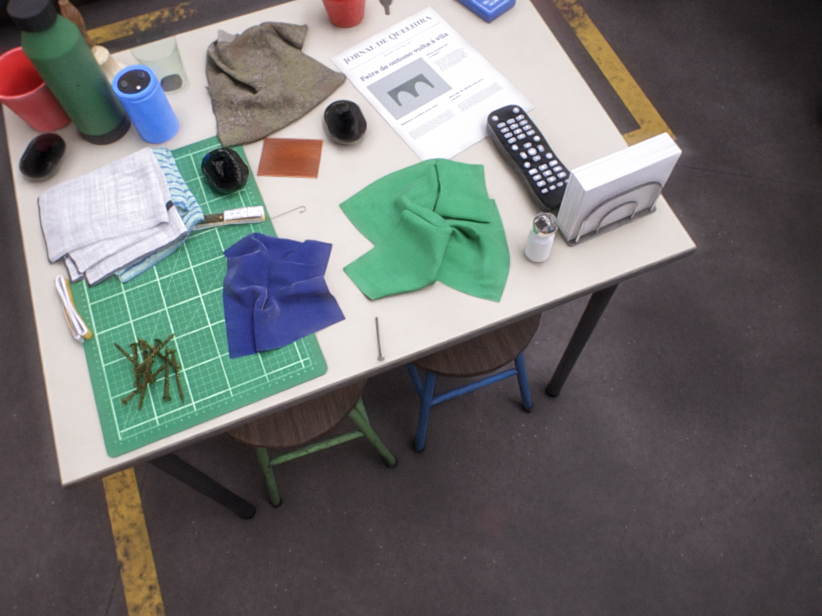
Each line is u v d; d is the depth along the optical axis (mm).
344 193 1007
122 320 921
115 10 2246
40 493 1556
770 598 1426
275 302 916
